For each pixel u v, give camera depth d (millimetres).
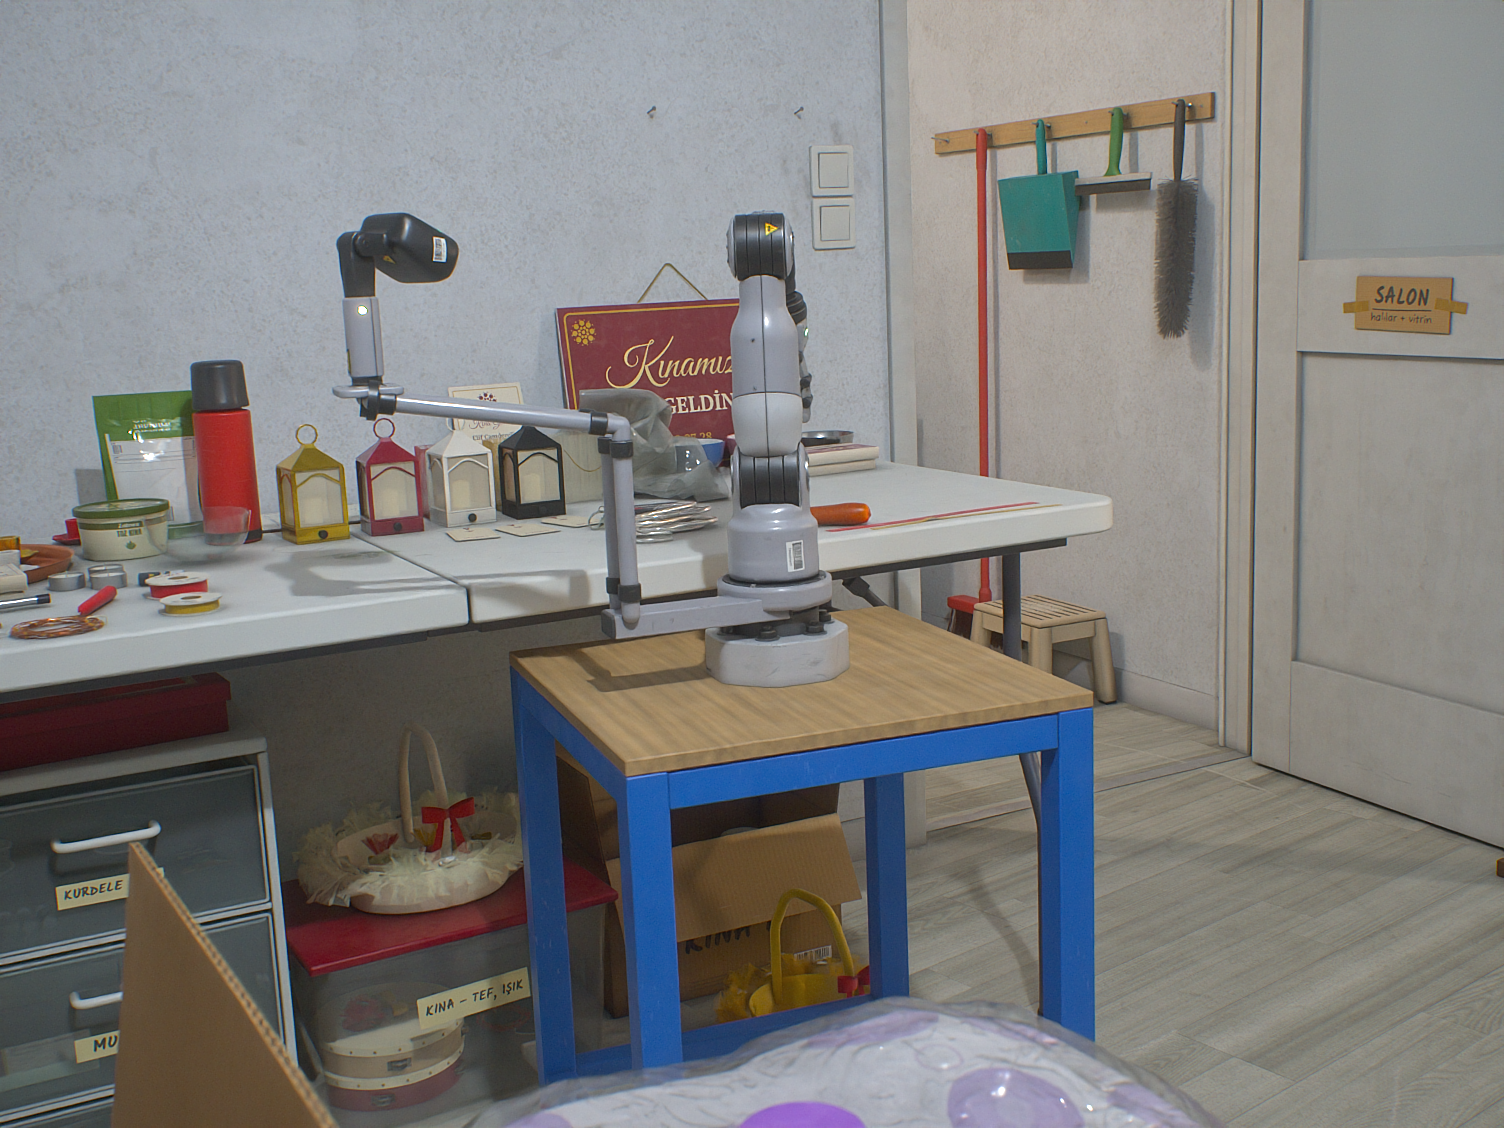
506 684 2624
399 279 1598
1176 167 3512
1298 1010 2337
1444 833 2997
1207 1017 2327
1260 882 2805
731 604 1671
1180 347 3644
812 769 1524
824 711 1587
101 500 2299
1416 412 2966
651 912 1488
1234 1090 2125
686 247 2666
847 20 2746
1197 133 3521
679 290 2670
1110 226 3794
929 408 4521
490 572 1835
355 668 2504
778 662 1676
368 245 1527
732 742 1498
